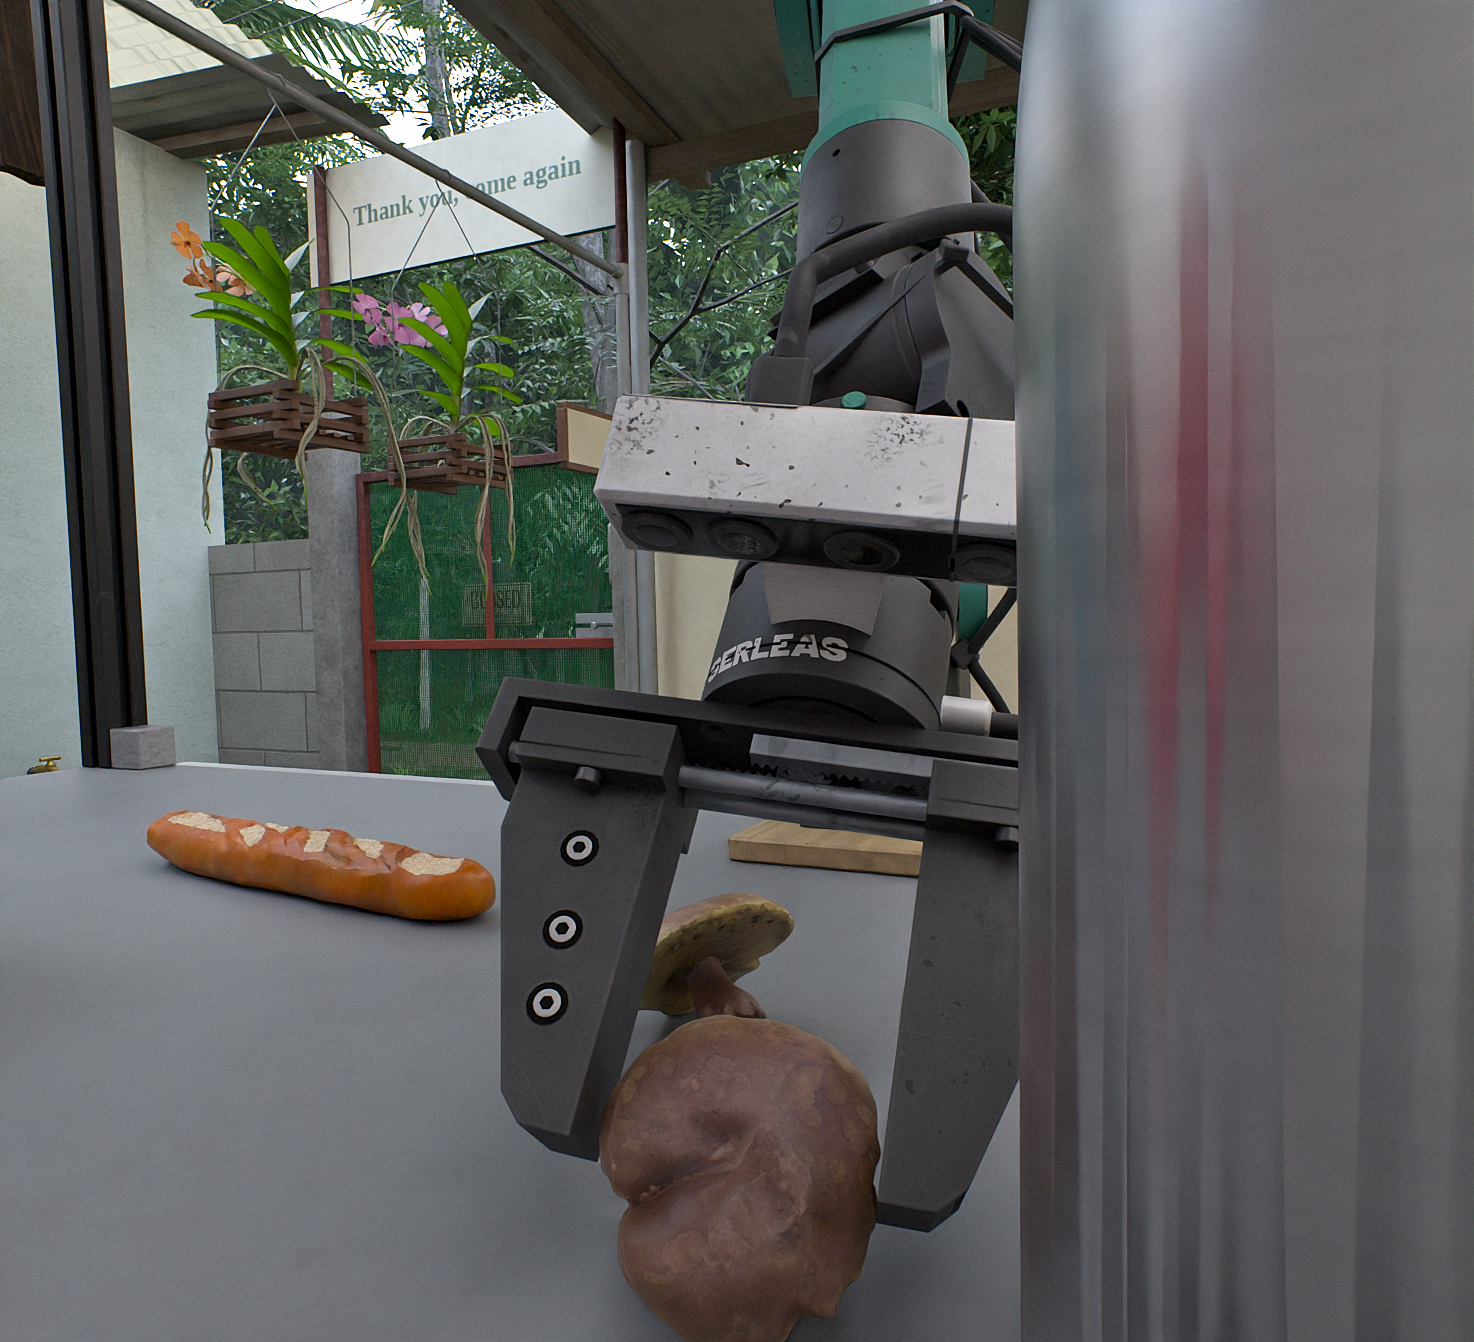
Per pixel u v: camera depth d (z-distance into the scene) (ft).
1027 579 0.334
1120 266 0.274
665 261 57.261
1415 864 0.228
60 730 10.032
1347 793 0.236
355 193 10.417
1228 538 0.251
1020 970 0.361
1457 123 0.217
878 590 0.721
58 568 10.009
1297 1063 0.246
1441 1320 0.232
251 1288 0.641
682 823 0.787
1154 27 0.261
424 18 35.091
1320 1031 0.242
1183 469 0.260
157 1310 0.624
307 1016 1.081
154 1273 0.659
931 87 1.133
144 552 10.822
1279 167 0.238
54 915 1.484
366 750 10.902
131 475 3.062
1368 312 0.227
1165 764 0.269
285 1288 0.640
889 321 0.908
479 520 5.432
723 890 1.545
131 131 11.190
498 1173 0.767
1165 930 0.271
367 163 10.330
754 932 0.997
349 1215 0.717
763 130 8.651
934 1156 0.578
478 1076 0.932
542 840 0.718
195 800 2.430
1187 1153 0.269
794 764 0.748
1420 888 0.228
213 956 1.283
